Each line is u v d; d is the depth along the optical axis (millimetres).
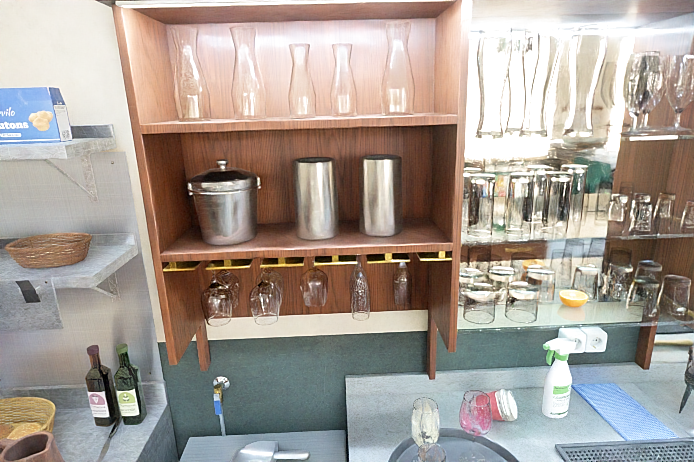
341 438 1376
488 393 1353
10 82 1165
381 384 1439
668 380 1474
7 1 1112
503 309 1401
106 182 1243
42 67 1157
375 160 1074
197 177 1073
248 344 1403
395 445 1236
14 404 1415
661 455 1165
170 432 1454
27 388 1407
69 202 1255
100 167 1231
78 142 1046
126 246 1272
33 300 1055
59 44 1144
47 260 1098
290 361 1426
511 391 1449
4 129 1034
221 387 1389
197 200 1073
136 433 1311
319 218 1095
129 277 1324
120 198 1257
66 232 1279
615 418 1307
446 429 1259
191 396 1449
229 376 1433
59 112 1055
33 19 1125
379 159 1075
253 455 1316
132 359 1400
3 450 1028
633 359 1470
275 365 1428
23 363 1390
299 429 1499
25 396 1408
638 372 1461
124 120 1202
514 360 1455
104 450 1241
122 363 1403
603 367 1451
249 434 1405
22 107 1025
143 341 1384
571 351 1283
